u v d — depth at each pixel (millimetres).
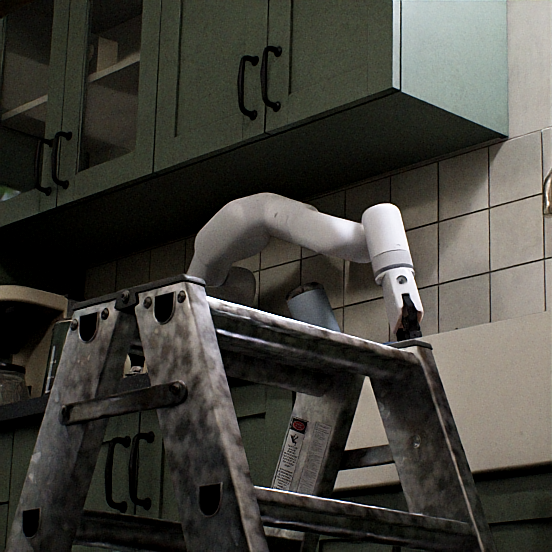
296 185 3555
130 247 4030
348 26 3161
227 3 3458
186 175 3511
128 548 1994
